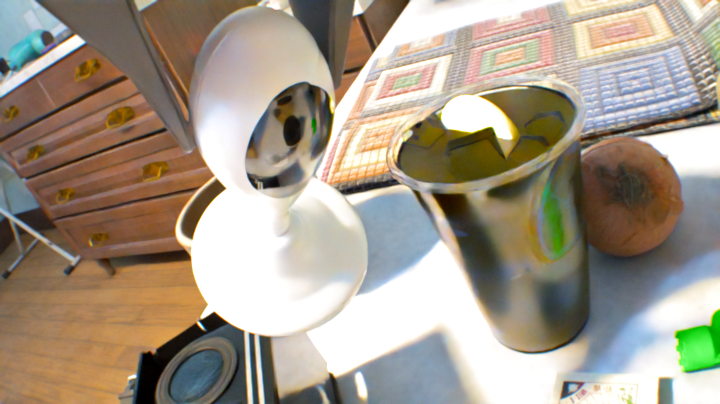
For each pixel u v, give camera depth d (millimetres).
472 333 327
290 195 138
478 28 692
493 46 629
